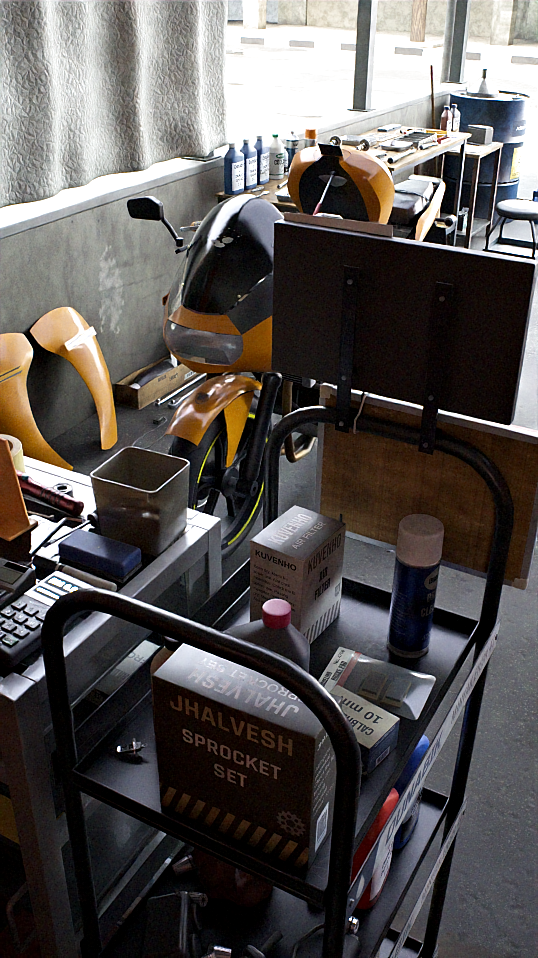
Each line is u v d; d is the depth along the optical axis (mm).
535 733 2406
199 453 2696
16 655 1112
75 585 1223
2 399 3300
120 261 3881
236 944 1388
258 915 1431
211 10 3977
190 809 1105
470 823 2153
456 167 6757
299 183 3127
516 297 1177
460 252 1188
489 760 2324
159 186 3987
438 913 1735
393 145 5211
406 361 1293
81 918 1310
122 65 3623
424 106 6460
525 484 1292
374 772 1182
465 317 1222
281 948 1383
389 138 5421
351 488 1441
